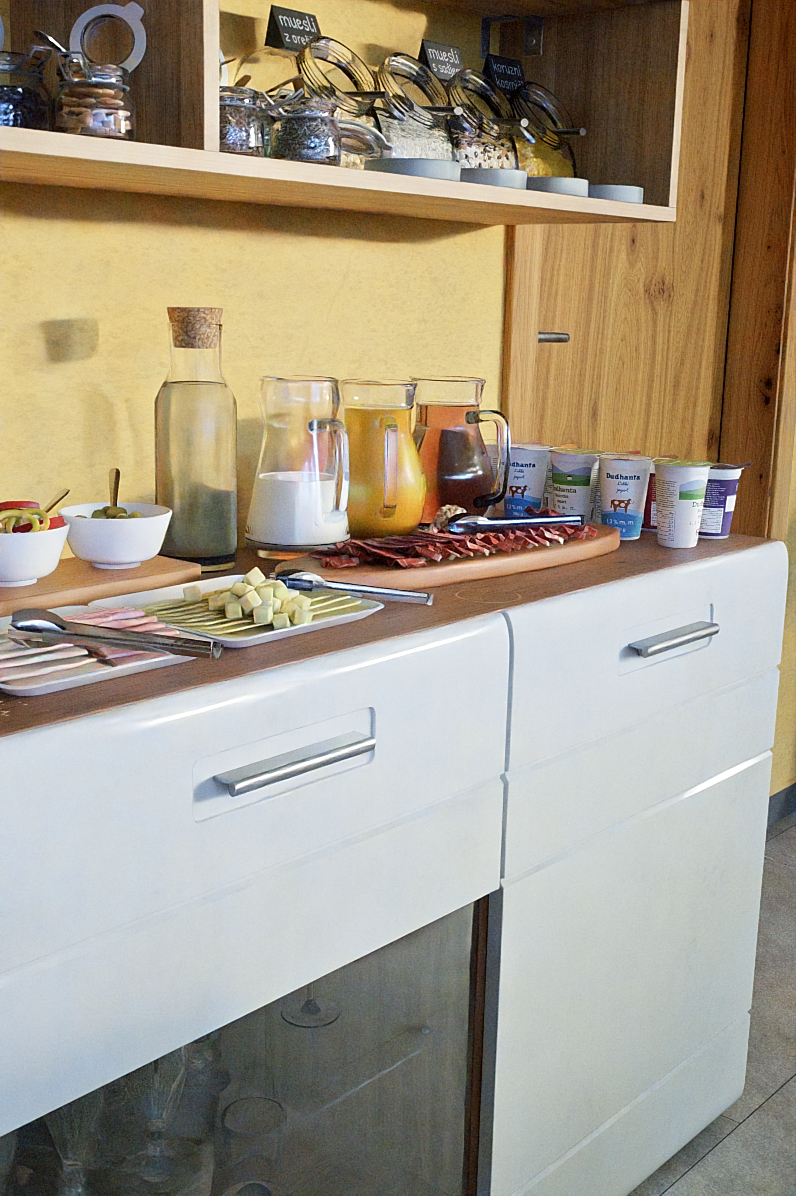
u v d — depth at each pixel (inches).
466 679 51.11
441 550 57.42
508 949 56.14
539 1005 58.66
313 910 46.62
